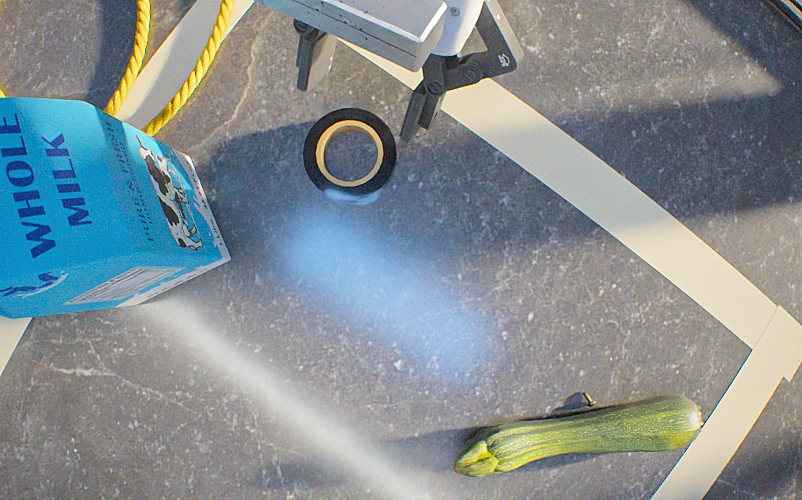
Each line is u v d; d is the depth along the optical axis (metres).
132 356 0.435
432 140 0.436
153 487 0.432
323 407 0.432
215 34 0.431
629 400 0.428
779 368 0.426
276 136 0.438
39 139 0.243
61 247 0.236
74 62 0.443
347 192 0.417
